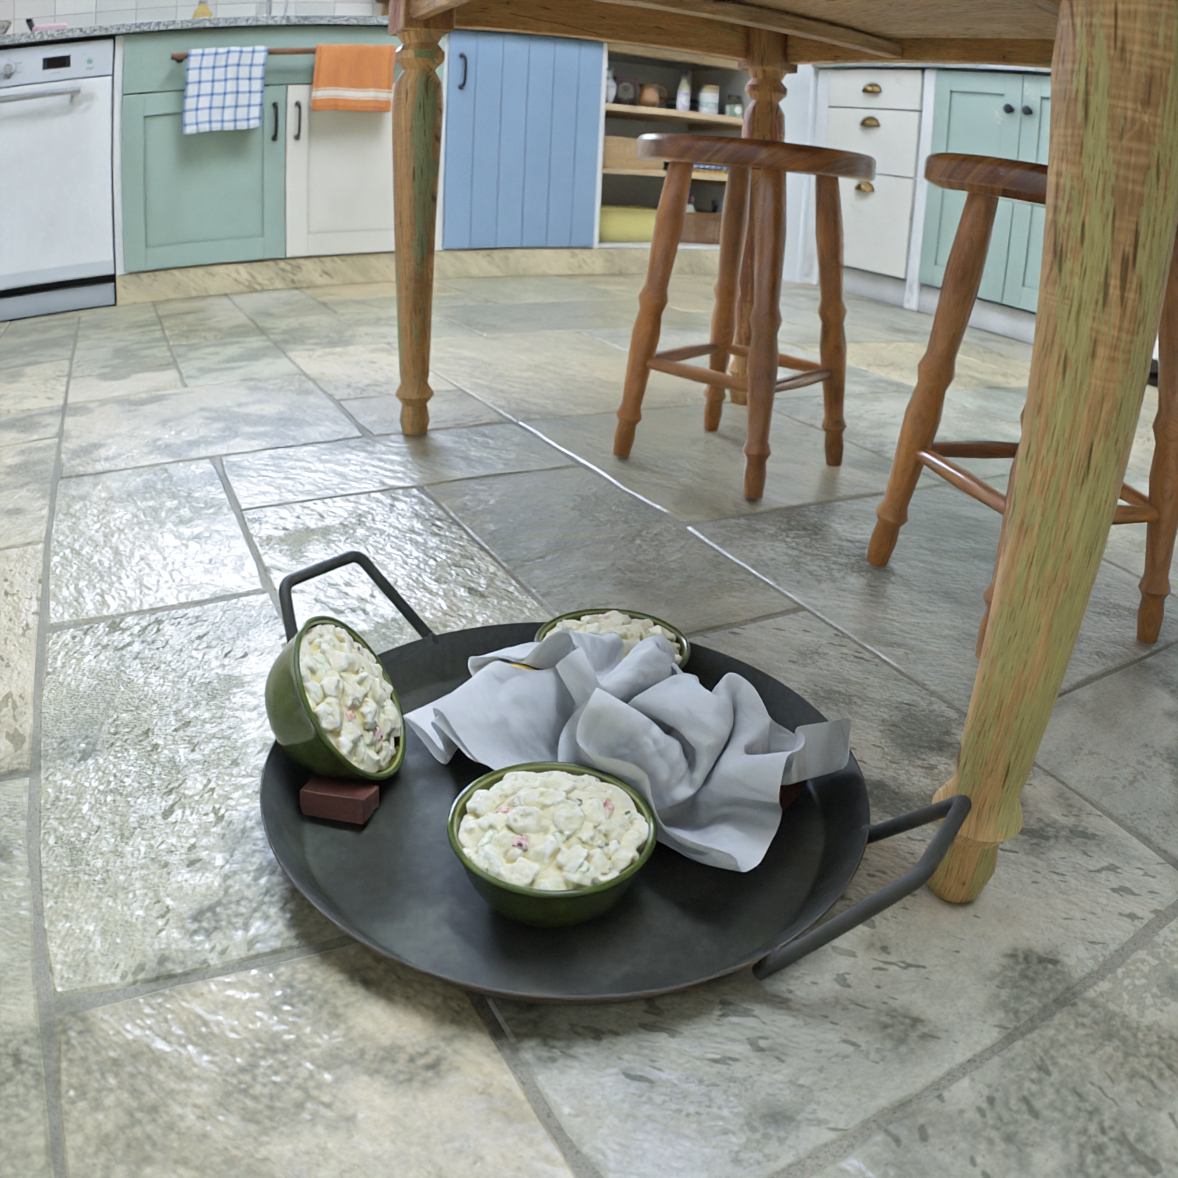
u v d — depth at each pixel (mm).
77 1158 347
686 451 1375
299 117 2603
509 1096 414
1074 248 381
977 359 2309
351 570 952
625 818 532
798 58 1355
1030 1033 444
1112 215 362
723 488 1233
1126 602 965
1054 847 589
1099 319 384
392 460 1280
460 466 1266
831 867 559
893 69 2905
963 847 527
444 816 607
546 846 497
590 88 3032
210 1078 404
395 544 1017
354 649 648
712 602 922
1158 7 314
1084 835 599
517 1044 446
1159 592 841
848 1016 464
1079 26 340
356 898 531
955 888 535
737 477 1277
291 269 2849
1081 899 540
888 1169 373
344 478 1206
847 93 3086
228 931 499
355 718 601
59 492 1134
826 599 939
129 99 2368
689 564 1002
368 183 2844
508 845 503
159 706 704
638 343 1252
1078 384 401
